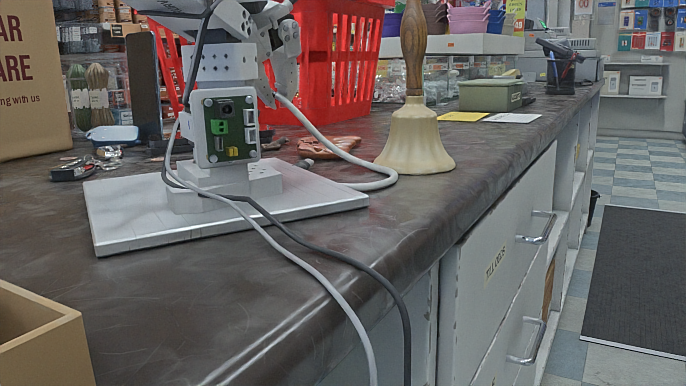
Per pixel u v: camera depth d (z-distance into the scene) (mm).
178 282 246
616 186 3723
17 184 469
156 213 330
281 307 218
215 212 329
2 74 578
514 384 774
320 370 213
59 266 268
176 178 334
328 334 218
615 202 3317
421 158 465
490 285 523
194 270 260
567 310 1920
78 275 256
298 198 357
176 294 233
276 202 348
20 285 244
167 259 275
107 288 240
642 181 3851
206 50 381
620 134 6017
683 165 4377
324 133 742
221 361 179
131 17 2496
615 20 5735
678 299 1953
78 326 133
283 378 189
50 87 632
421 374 422
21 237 317
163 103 2872
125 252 285
